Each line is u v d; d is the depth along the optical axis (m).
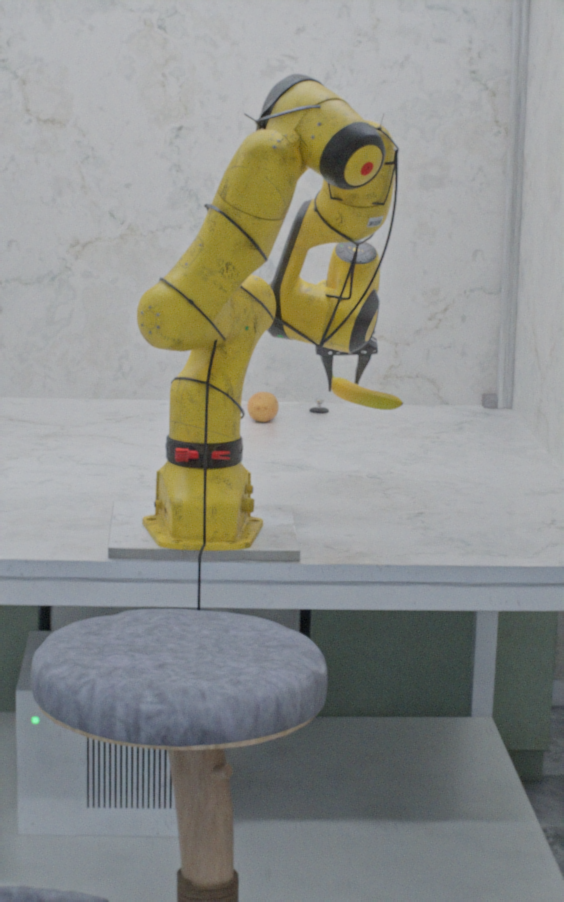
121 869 3.494
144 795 3.623
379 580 3.009
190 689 1.779
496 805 3.835
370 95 4.099
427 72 4.096
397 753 4.099
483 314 4.205
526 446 3.856
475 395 4.239
